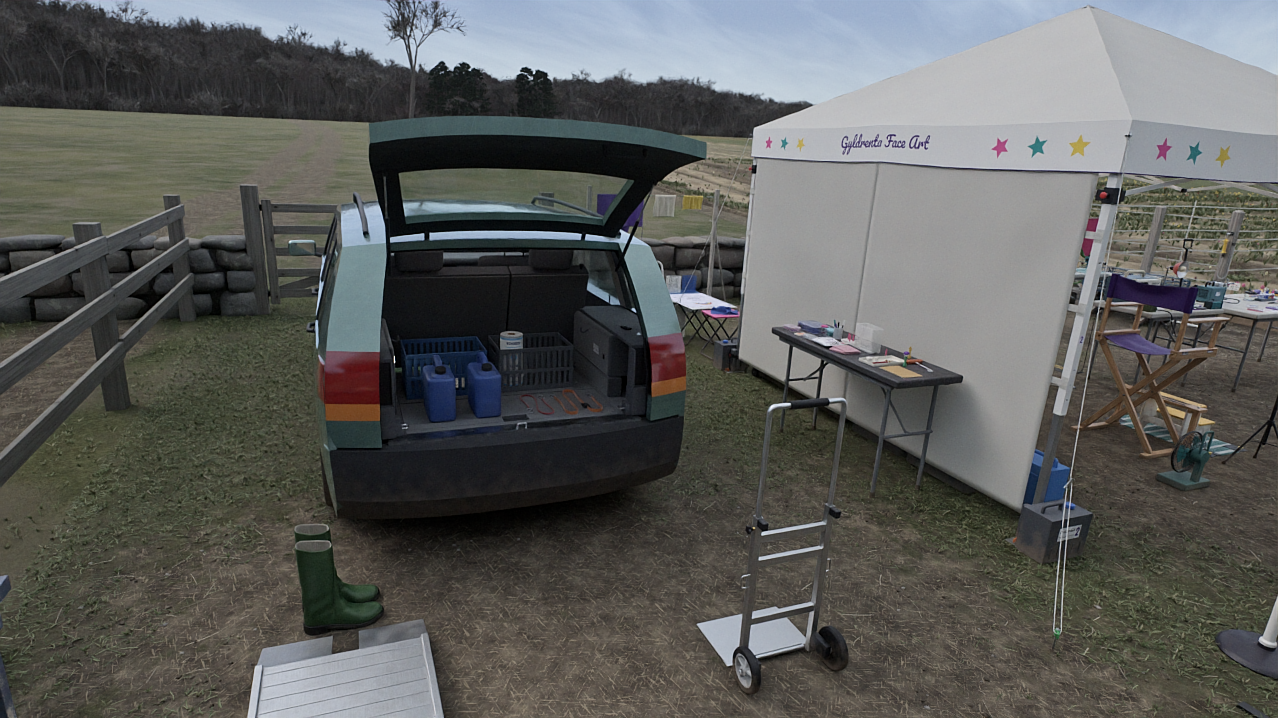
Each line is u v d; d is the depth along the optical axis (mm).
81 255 4068
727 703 2469
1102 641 2893
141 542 3259
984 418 3829
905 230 4274
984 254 3757
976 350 3846
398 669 2389
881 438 3932
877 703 2502
